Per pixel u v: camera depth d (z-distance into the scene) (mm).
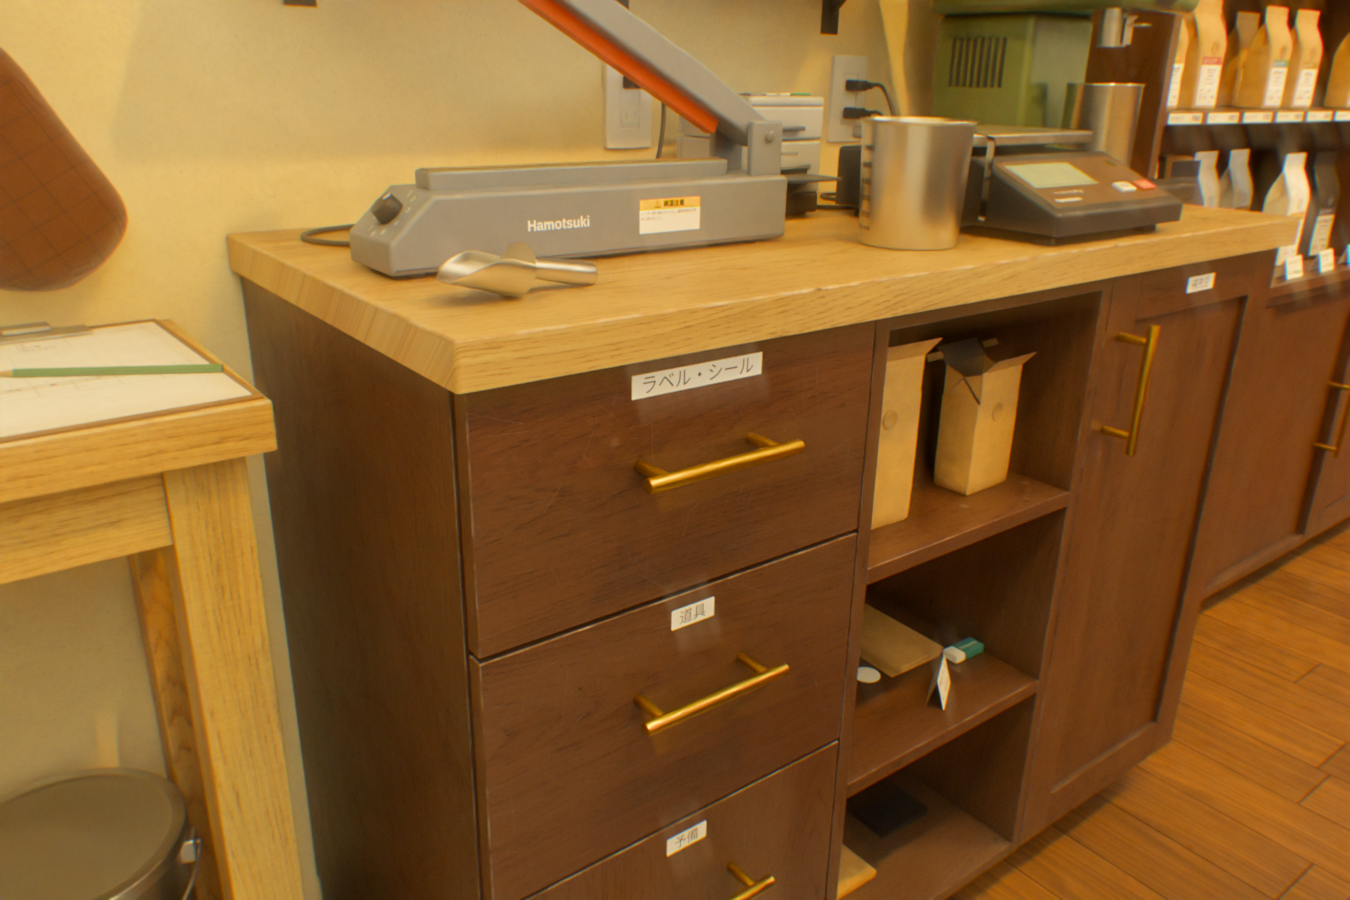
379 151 1100
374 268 828
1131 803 1592
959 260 956
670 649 856
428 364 676
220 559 806
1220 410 1385
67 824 961
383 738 959
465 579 729
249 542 816
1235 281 1293
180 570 790
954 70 1453
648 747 874
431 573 774
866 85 1448
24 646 1025
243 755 866
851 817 1407
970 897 1403
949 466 1178
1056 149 1240
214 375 822
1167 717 1573
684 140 1245
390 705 922
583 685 807
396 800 965
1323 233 2130
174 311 1021
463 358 643
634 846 899
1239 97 1835
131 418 723
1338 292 2104
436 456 721
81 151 893
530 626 757
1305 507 2321
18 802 989
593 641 800
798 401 864
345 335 825
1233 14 2052
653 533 806
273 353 1004
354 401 839
